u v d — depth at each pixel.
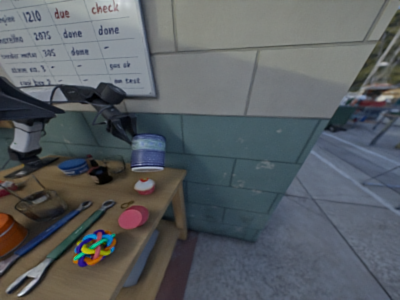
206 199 0.766
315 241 0.952
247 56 0.362
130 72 0.433
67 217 0.372
